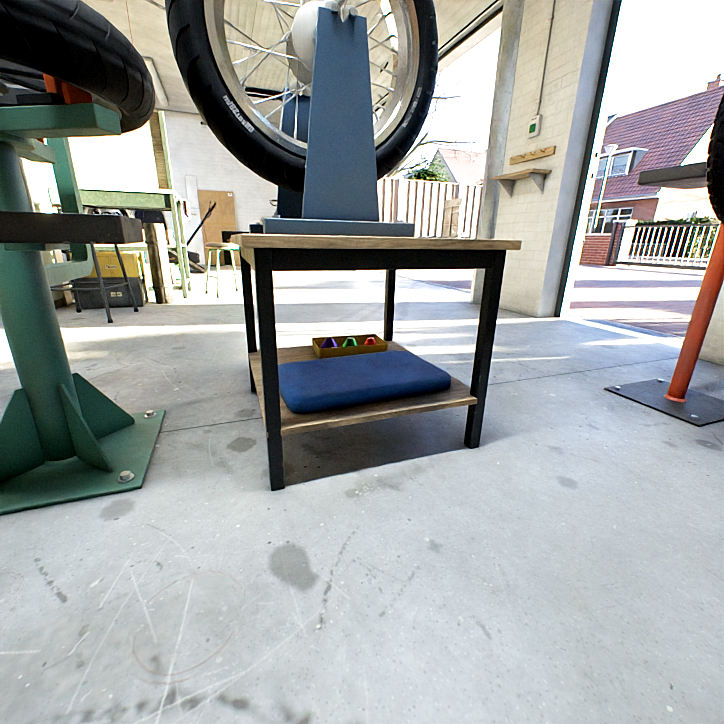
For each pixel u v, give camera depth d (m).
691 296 3.802
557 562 0.611
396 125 0.858
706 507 0.745
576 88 2.162
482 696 0.429
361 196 0.741
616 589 0.565
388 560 0.609
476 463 0.879
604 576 0.587
